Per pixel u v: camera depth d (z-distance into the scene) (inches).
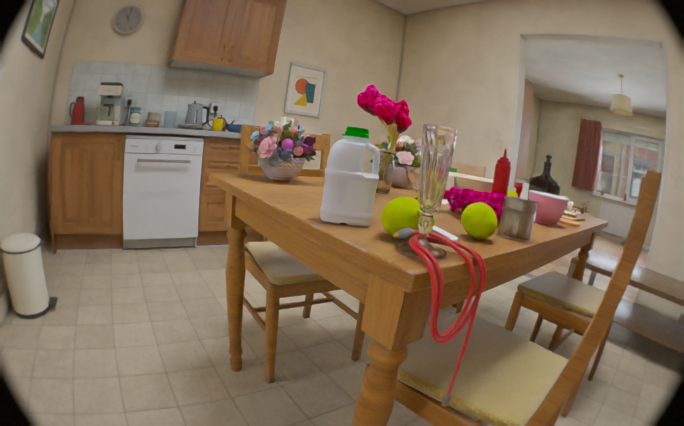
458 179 43.17
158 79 96.92
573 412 38.60
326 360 54.37
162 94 99.25
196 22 88.33
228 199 42.04
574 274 55.96
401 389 25.76
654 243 70.09
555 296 44.36
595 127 216.93
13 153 46.45
